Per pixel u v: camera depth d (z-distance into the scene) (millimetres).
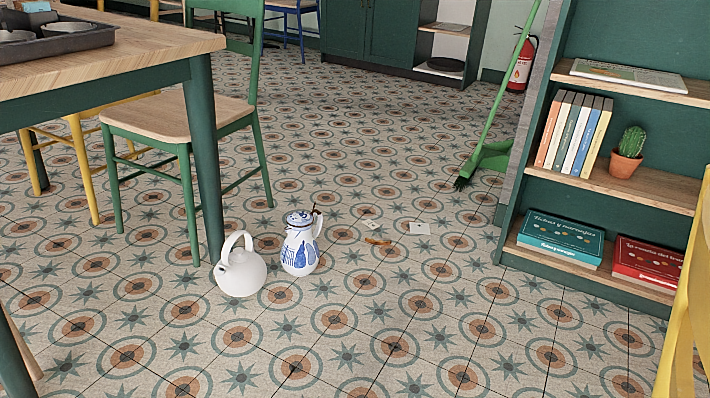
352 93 3288
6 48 825
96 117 2582
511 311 1439
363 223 1815
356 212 1888
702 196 485
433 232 1797
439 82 3610
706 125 1379
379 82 3580
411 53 3555
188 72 1185
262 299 1411
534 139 1454
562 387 1202
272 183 2054
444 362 1247
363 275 1542
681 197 1328
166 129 1356
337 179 2129
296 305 1398
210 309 1360
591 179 1392
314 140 2506
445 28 3449
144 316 1319
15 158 2096
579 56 1461
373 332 1325
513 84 3540
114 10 5512
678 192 1355
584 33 1427
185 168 1360
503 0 3491
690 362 454
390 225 1820
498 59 3690
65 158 2129
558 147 1507
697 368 1289
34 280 1416
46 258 1509
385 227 1806
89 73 889
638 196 1316
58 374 1135
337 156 2347
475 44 3459
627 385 1223
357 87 3424
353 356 1244
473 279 1563
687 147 1426
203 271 1506
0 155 2112
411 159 2376
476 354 1279
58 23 1005
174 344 1239
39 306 1325
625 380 1235
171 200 1873
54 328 1259
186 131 1353
